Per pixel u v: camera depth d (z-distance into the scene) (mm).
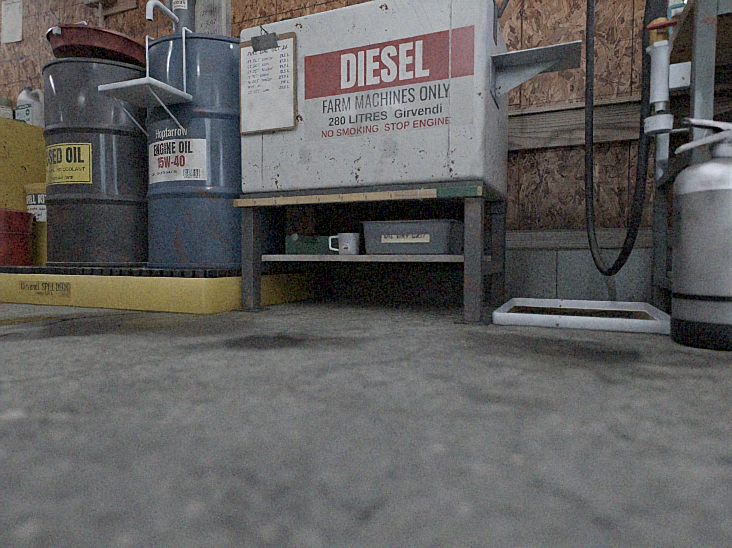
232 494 390
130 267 1967
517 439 510
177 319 1476
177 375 779
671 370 832
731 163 1000
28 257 2335
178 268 1818
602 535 337
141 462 452
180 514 361
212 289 1613
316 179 1580
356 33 1514
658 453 479
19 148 2609
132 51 2173
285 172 1626
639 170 1377
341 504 374
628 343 1091
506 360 900
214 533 336
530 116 1987
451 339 1127
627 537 336
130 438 511
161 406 619
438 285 2062
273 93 1620
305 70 1587
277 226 2000
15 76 3296
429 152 1429
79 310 1724
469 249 1393
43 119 2858
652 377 782
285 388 702
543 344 1069
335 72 1545
